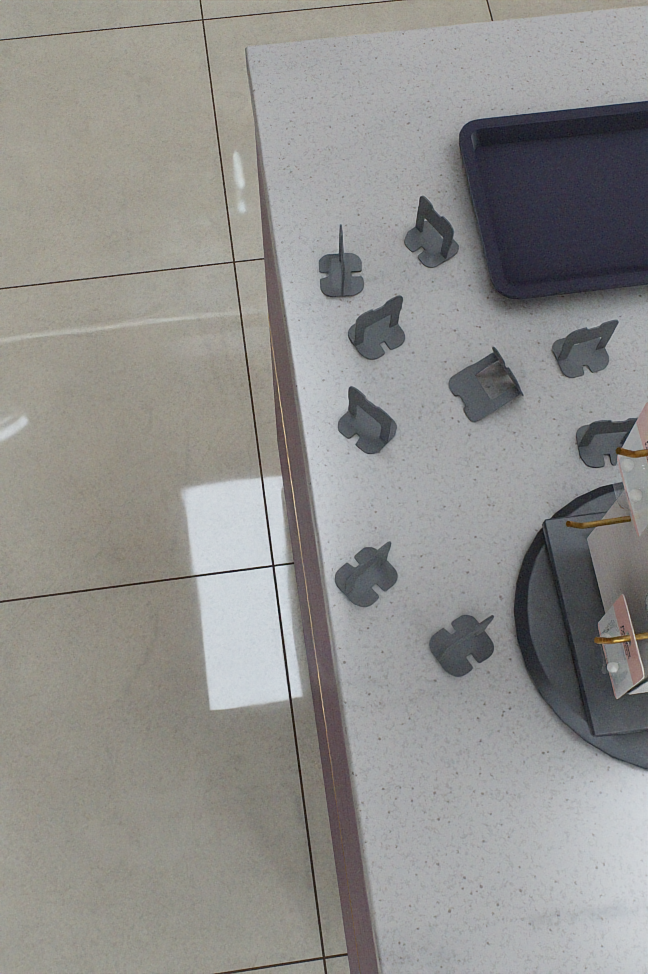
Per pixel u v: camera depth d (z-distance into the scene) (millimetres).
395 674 740
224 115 2074
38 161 2029
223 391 1847
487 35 960
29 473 1785
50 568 1723
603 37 960
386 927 678
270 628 1688
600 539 694
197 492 1775
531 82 940
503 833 700
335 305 852
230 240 1965
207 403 1838
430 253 868
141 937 1516
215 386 1850
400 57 949
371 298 854
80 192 2002
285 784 1598
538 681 729
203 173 2021
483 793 710
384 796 709
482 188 872
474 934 677
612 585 682
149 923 1523
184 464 1794
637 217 883
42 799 1587
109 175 2018
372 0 2190
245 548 1739
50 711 1636
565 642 734
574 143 912
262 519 1758
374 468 798
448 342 840
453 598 761
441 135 917
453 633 749
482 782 713
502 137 906
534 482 795
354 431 807
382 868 692
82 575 1719
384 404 819
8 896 1535
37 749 1614
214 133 2058
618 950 674
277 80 938
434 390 824
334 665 758
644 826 703
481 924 679
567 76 943
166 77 2109
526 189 893
